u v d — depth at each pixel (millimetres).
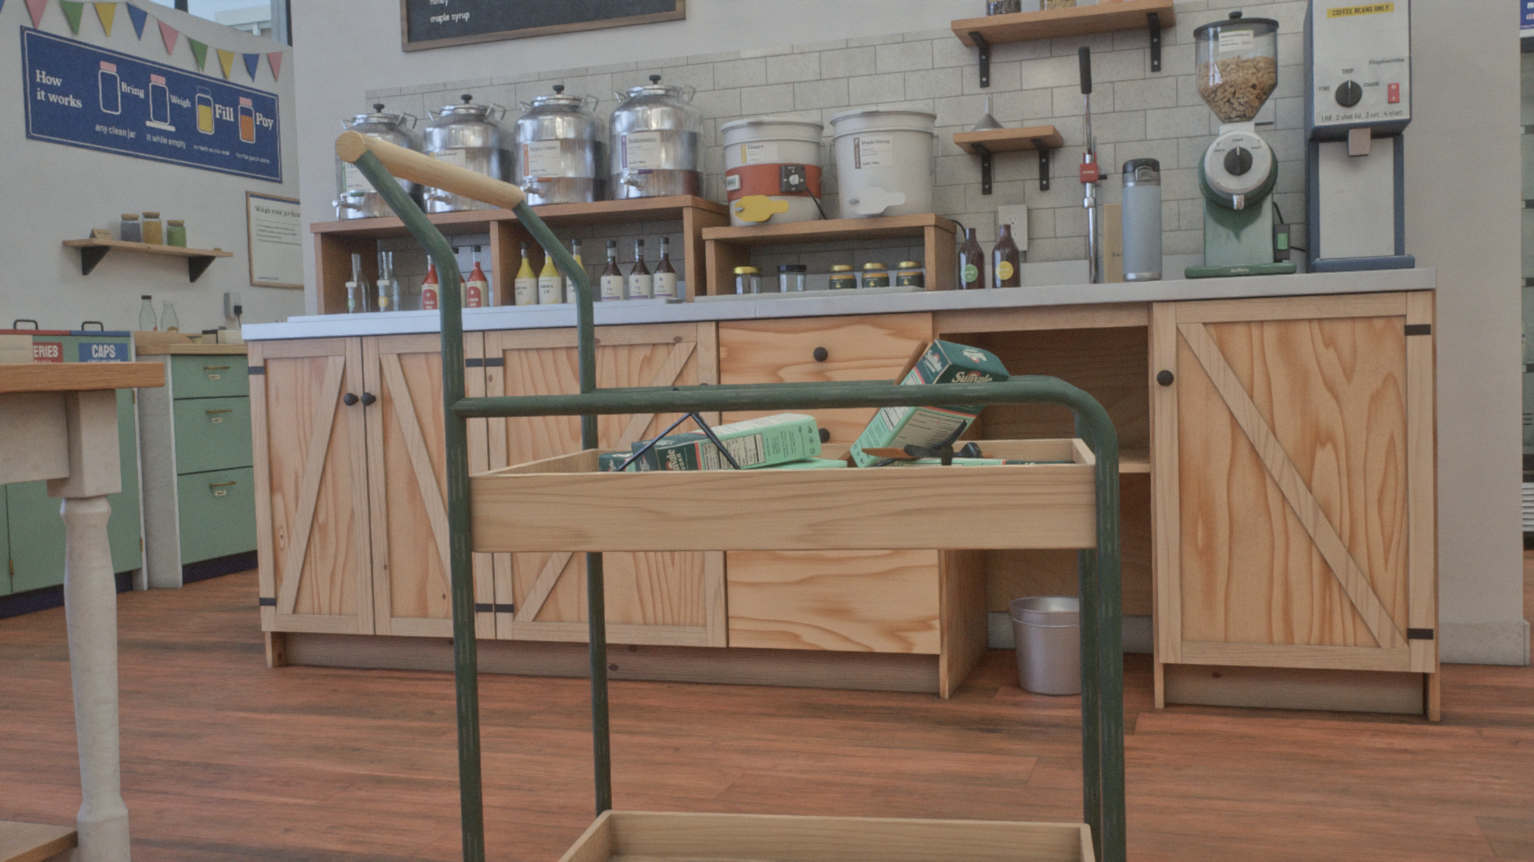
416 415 3469
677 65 3820
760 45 3757
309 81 4208
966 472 1254
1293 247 3306
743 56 3759
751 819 1708
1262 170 2979
